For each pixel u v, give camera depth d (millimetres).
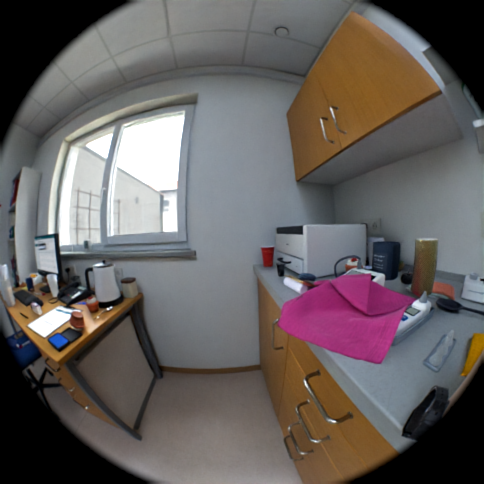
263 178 912
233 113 867
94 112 657
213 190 872
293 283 461
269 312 641
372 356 137
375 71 178
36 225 571
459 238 193
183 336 867
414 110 149
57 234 507
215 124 854
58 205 743
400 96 158
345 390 118
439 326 108
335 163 604
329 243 551
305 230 539
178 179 927
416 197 387
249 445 299
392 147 361
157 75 742
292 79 885
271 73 853
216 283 891
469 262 140
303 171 802
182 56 629
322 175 780
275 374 529
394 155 409
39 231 590
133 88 702
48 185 599
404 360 100
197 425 413
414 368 75
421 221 376
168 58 604
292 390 336
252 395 691
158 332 840
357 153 477
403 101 158
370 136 344
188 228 972
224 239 890
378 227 623
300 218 954
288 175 935
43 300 311
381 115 252
